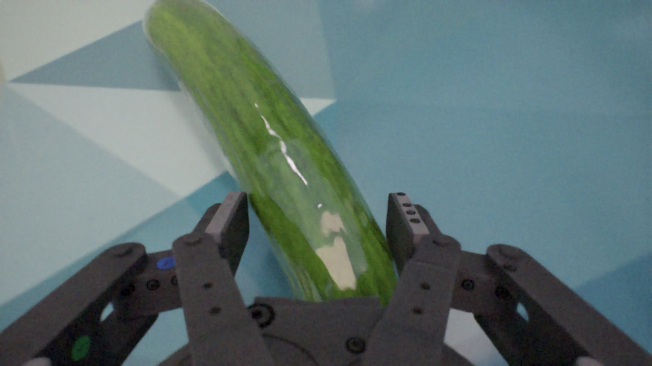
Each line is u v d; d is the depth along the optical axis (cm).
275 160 14.3
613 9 23.5
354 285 12.8
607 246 17.8
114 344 9.6
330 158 14.9
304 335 7.5
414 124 21.0
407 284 8.2
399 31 23.8
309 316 8.1
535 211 18.6
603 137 20.0
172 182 20.4
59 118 22.6
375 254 13.5
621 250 17.7
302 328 7.7
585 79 21.6
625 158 19.5
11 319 18.0
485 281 10.3
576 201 18.7
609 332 7.6
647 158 19.4
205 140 21.4
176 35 18.0
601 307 16.7
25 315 7.8
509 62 22.3
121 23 25.5
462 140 20.4
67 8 26.4
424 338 6.4
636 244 17.7
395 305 7.6
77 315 7.9
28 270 18.9
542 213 18.6
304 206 13.7
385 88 22.1
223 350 6.1
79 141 21.8
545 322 8.2
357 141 20.8
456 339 16.5
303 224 13.6
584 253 17.7
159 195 20.2
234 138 15.2
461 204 19.0
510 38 23.0
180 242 10.7
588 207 18.6
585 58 22.1
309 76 22.8
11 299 18.4
